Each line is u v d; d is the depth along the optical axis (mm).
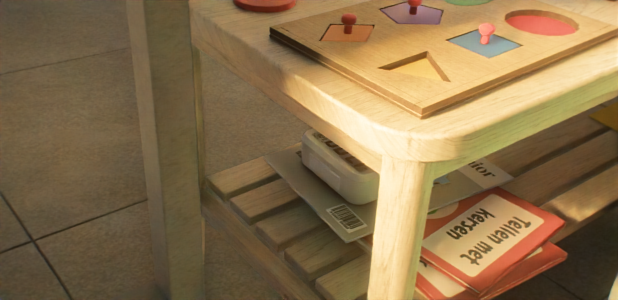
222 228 889
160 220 628
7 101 1432
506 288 768
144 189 1192
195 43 792
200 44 783
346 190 846
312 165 896
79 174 1222
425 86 543
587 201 949
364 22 656
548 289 1033
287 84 586
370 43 613
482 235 821
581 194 962
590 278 1060
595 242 1136
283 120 1427
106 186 1195
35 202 1148
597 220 1188
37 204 1143
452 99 534
